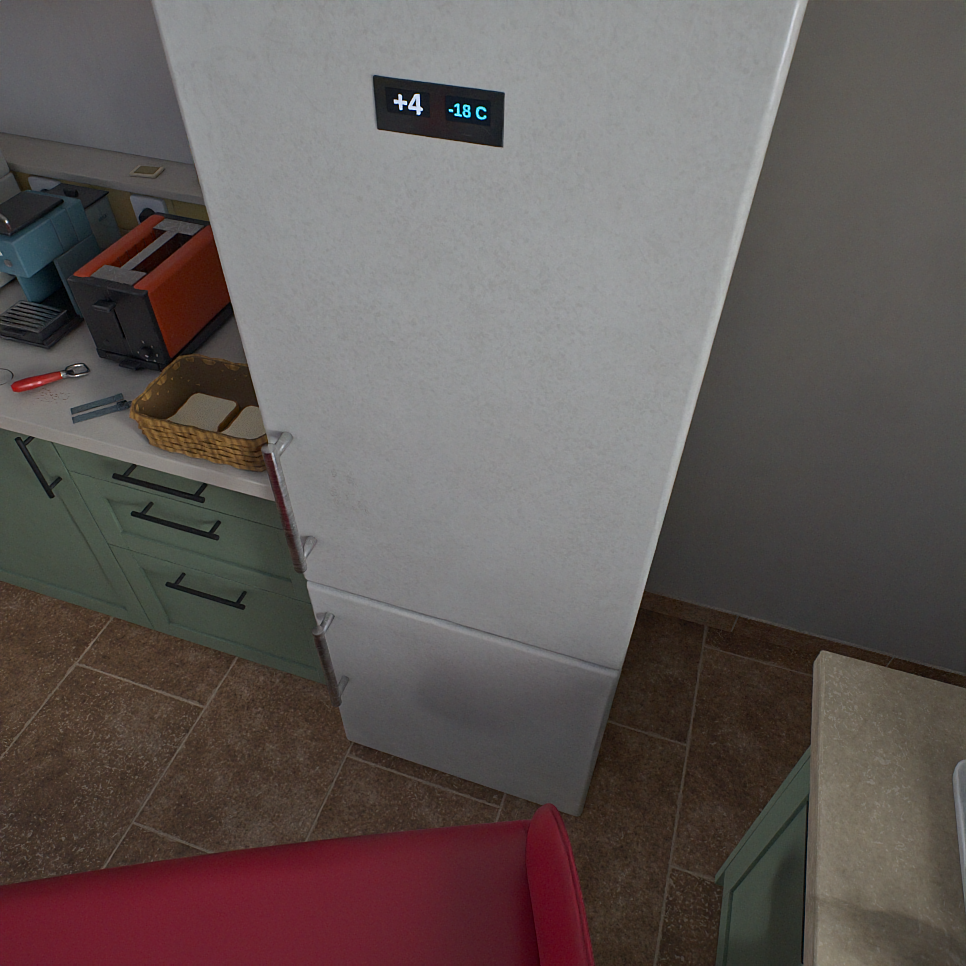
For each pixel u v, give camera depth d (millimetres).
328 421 1073
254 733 1943
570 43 639
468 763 1744
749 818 1808
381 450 1080
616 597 1141
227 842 1758
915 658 2015
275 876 1199
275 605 1714
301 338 977
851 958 817
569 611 1205
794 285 1418
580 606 1186
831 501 1742
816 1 1113
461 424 993
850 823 915
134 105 1604
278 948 1132
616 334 822
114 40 1515
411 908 1171
